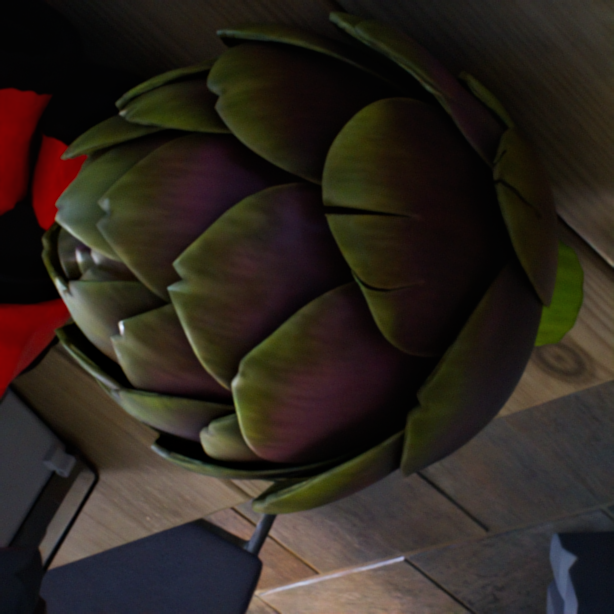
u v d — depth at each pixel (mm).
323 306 239
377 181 236
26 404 483
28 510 476
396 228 237
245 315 240
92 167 251
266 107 244
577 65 282
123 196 244
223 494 482
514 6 277
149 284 244
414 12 287
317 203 242
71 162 310
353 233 233
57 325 346
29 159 319
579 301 306
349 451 278
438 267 243
